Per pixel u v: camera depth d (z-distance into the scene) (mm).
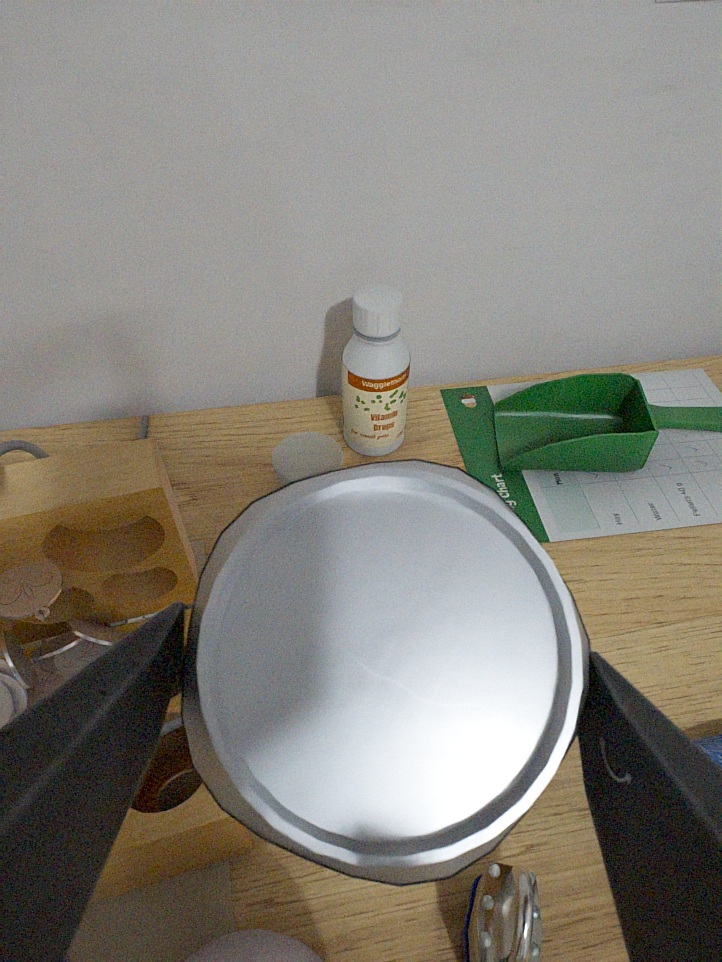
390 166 401
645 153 425
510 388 503
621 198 445
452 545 104
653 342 544
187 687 103
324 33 345
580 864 289
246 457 450
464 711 97
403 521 104
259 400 513
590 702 107
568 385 457
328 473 116
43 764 72
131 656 93
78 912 86
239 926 272
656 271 493
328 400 490
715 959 75
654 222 463
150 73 344
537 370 543
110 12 322
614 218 455
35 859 72
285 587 101
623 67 384
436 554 103
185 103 356
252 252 425
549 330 515
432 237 440
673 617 373
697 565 397
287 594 100
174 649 106
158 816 251
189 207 397
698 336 549
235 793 91
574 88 388
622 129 410
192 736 101
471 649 99
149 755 100
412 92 373
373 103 374
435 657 99
